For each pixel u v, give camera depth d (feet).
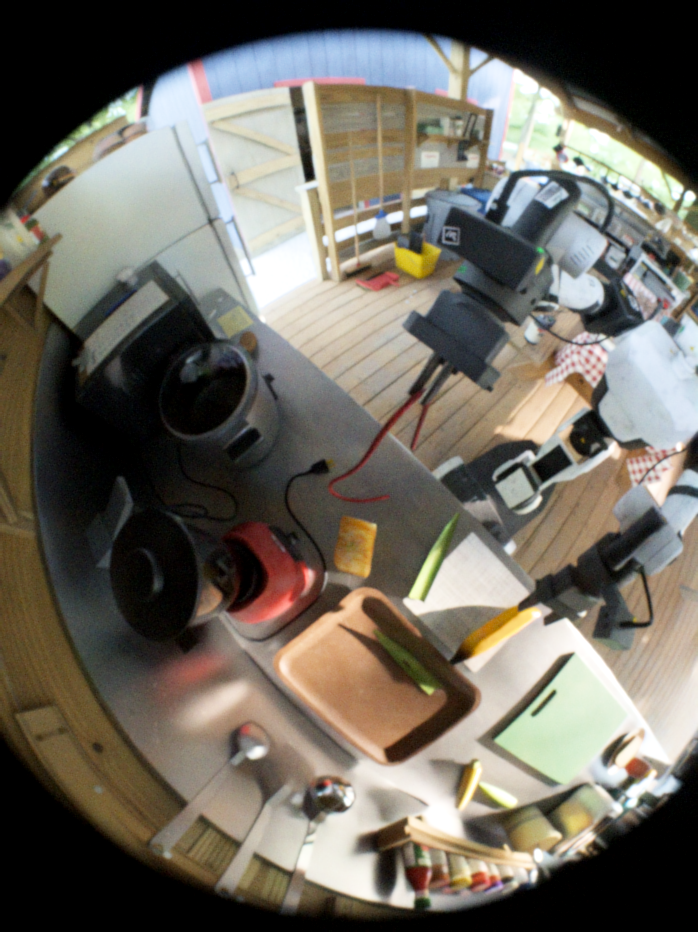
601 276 7.661
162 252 2.034
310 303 6.755
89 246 1.250
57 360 1.412
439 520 1.937
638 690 3.102
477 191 5.635
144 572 0.709
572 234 0.452
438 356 0.892
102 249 1.411
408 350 6.050
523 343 4.315
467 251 0.434
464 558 1.841
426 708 1.504
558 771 1.070
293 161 5.215
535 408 5.483
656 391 1.084
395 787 1.246
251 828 0.409
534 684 1.486
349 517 1.823
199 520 2.012
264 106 2.614
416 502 1.984
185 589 0.740
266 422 1.888
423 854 0.448
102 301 1.887
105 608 0.873
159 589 0.721
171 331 1.697
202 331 1.924
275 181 5.635
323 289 6.938
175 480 2.128
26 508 0.703
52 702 0.298
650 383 1.108
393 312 6.484
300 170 5.745
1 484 0.438
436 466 5.176
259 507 2.025
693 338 0.672
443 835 0.617
